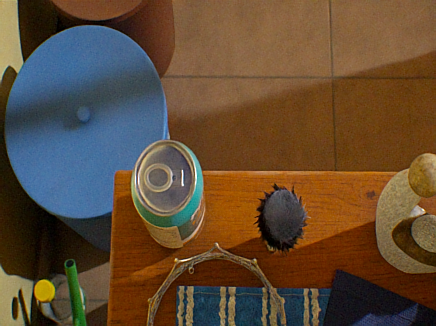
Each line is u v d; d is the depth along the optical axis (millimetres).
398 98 1488
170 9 1349
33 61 1081
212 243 623
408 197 490
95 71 1076
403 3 1543
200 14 1539
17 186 1193
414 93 1490
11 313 1162
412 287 613
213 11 1540
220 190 635
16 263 1189
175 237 556
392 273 616
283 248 540
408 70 1503
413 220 573
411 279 614
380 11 1539
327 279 615
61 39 1090
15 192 1182
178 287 609
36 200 1025
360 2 1544
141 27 1228
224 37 1525
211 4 1545
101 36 1091
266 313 604
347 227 626
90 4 1149
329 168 1449
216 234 625
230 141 1465
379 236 593
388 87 1494
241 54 1514
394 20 1533
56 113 1059
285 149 1460
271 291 598
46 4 1383
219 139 1466
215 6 1543
